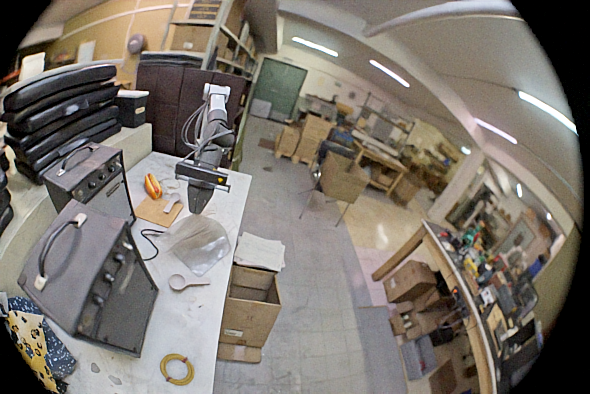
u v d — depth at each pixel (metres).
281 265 1.069
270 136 4.296
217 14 1.024
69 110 0.253
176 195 0.653
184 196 0.684
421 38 1.115
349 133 3.223
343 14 1.401
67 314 0.072
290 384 0.726
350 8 1.265
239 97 0.759
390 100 5.193
